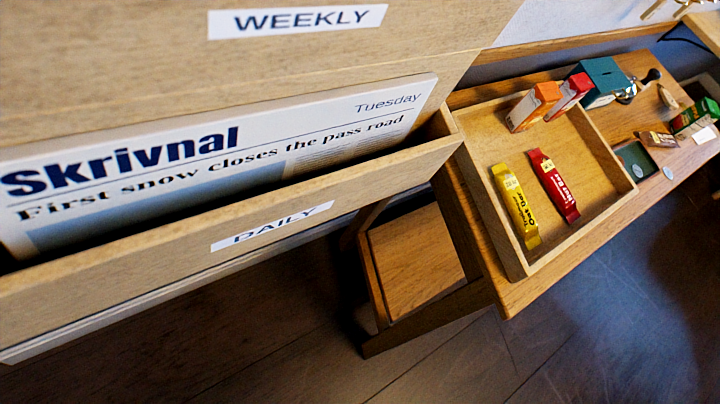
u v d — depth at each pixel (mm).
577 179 660
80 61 177
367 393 910
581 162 692
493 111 677
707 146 923
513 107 661
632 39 1092
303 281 1003
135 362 790
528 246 526
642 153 787
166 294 833
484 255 506
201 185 287
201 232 276
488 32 354
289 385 863
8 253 265
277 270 995
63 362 751
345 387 900
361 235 982
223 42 210
